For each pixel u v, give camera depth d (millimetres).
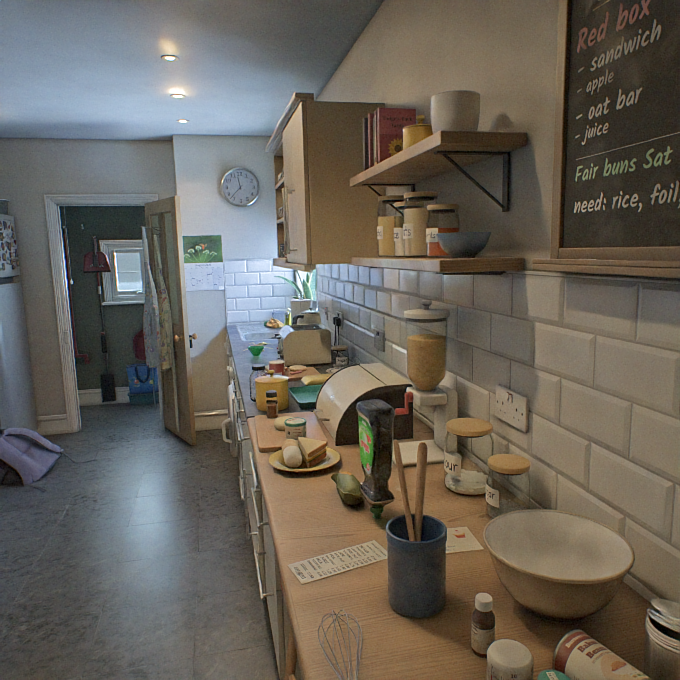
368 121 1933
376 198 2336
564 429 1217
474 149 1324
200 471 4045
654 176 921
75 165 4711
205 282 4811
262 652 2202
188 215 4705
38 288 4788
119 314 5852
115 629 2358
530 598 905
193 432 4563
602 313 1071
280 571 1137
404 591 957
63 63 2847
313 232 2300
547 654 870
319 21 2403
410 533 1007
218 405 4998
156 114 3931
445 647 891
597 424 1104
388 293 2368
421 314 1601
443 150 1327
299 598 1026
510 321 1406
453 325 1741
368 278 2653
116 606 2513
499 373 1475
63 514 3424
